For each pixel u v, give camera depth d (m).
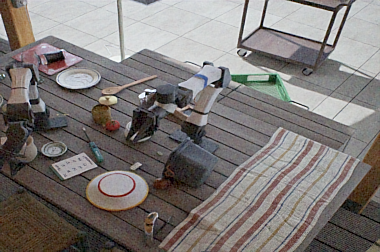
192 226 1.635
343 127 2.513
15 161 1.495
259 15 4.358
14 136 1.447
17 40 3.418
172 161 1.677
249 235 1.615
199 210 1.690
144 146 1.941
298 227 1.646
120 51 3.468
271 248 1.577
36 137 1.956
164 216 1.666
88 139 1.941
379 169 2.258
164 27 4.105
